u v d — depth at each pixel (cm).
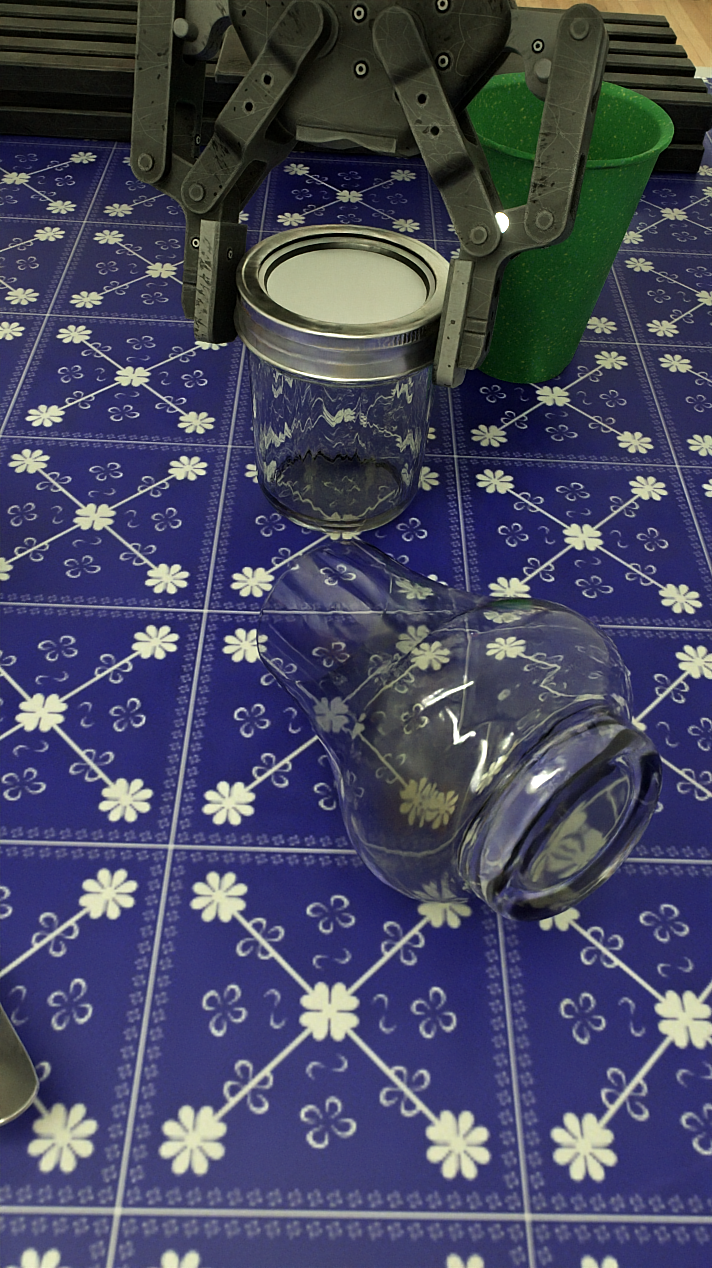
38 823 28.6
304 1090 24.2
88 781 29.7
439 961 26.5
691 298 50.5
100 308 46.9
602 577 36.7
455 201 29.2
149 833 28.6
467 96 29.7
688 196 58.4
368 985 26.0
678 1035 25.6
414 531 37.8
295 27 28.2
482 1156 23.4
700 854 29.1
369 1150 23.4
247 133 29.8
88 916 26.9
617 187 37.1
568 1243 22.3
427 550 37.1
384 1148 23.4
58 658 32.7
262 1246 22.0
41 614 34.0
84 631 33.6
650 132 39.3
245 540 36.9
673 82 59.2
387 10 27.4
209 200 31.3
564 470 40.7
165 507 37.9
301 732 31.3
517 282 40.3
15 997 25.3
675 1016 25.9
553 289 40.3
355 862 28.4
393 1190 22.9
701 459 41.7
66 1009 25.2
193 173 31.1
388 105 29.0
